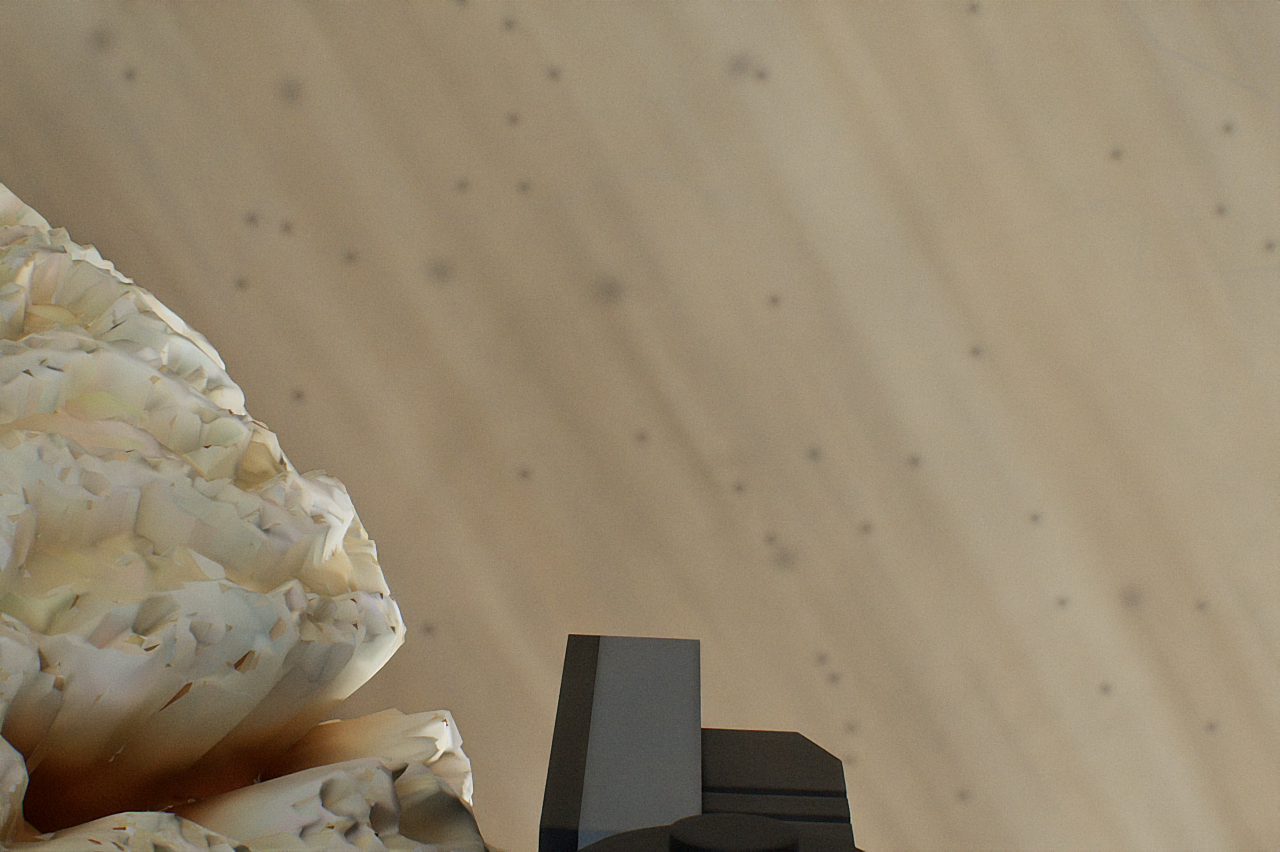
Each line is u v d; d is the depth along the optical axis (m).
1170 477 0.207
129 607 0.161
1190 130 0.200
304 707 0.176
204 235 0.203
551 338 0.205
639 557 0.209
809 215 0.202
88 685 0.160
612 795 0.141
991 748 0.214
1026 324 0.204
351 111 0.200
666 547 0.209
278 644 0.166
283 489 0.173
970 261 0.203
